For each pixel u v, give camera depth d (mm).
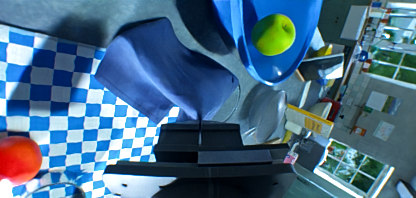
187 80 203
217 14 222
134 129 282
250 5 353
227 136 105
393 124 2364
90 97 215
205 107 192
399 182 2180
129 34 198
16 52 146
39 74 166
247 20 364
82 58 192
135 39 197
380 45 2675
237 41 197
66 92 192
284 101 550
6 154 138
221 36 251
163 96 298
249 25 366
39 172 197
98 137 242
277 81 303
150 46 202
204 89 202
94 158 248
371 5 2274
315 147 1349
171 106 319
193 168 81
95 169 255
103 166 264
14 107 159
